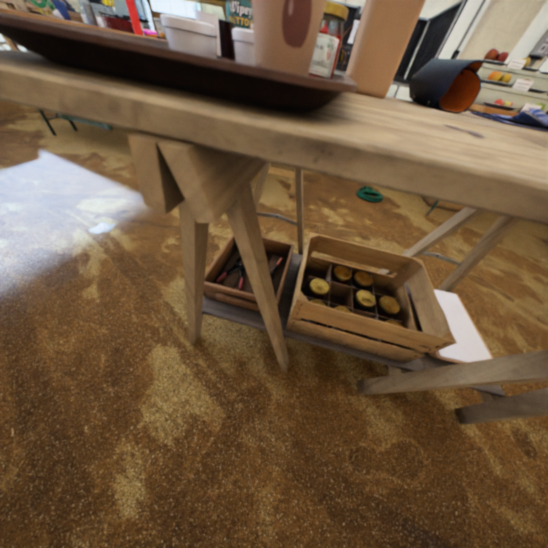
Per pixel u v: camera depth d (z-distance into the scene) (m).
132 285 0.875
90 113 0.133
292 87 0.121
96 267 0.914
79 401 0.585
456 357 0.567
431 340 0.449
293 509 0.499
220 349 0.740
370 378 0.675
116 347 0.697
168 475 0.510
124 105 0.124
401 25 0.330
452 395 0.740
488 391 0.557
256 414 0.621
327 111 0.179
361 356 0.579
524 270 1.373
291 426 0.612
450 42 2.583
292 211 1.494
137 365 0.668
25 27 0.121
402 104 0.366
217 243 1.138
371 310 0.635
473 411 0.627
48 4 1.565
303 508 0.503
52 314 0.745
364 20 0.358
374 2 0.317
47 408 0.565
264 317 0.406
